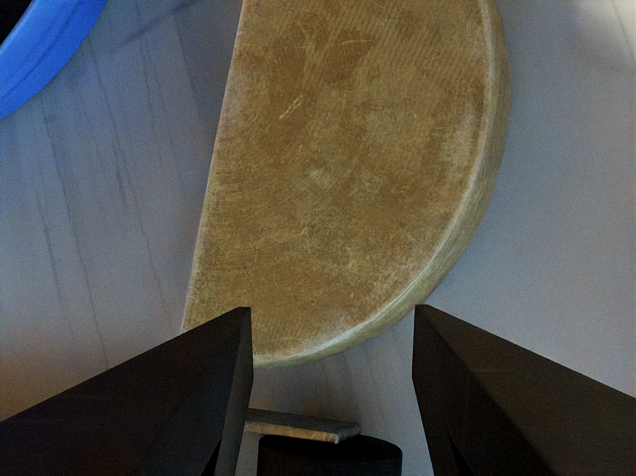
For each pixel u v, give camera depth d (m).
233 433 0.092
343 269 0.197
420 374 0.098
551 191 0.206
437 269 0.195
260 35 0.206
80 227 0.259
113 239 0.254
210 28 0.247
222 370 0.086
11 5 0.272
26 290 0.266
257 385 0.233
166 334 0.245
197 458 0.076
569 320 0.202
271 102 0.204
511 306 0.208
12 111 0.267
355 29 0.198
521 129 0.210
